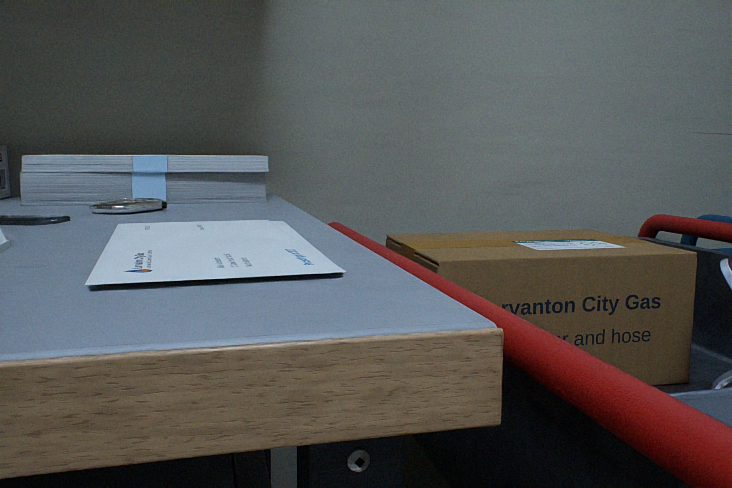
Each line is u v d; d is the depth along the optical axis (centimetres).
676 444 20.4
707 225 77.5
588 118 88.9
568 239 72.2
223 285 25.8
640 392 23.0
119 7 73.4
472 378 20.1
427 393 19.8
